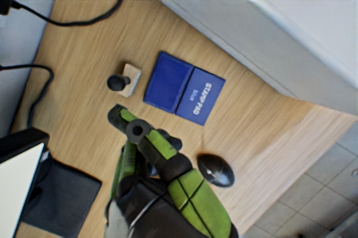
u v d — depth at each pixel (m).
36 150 0.247
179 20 0.312
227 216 0.092
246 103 0.351
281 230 1.385
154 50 0.328
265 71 0.258
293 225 1.366
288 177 0.397
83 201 0.423
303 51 0.130
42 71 0.347
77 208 0.430
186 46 0.324
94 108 0.365
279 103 0.348
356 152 1.169
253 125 0.364
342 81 0.134
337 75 0.131
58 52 0.335
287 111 0.353
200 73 0.331
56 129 0.383
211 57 0.328
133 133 0.108
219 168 0.362
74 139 0.388
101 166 0.406
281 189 0.407
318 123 0.358
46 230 0.454
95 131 0.381
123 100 0.358
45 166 0.397
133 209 0.085
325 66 0.130
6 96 0.338
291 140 0.371
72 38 0.327
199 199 0.088
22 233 0.475
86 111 0.368
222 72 0.335
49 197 0.423
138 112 0.364
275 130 0.365
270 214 1.344
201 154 0.388
